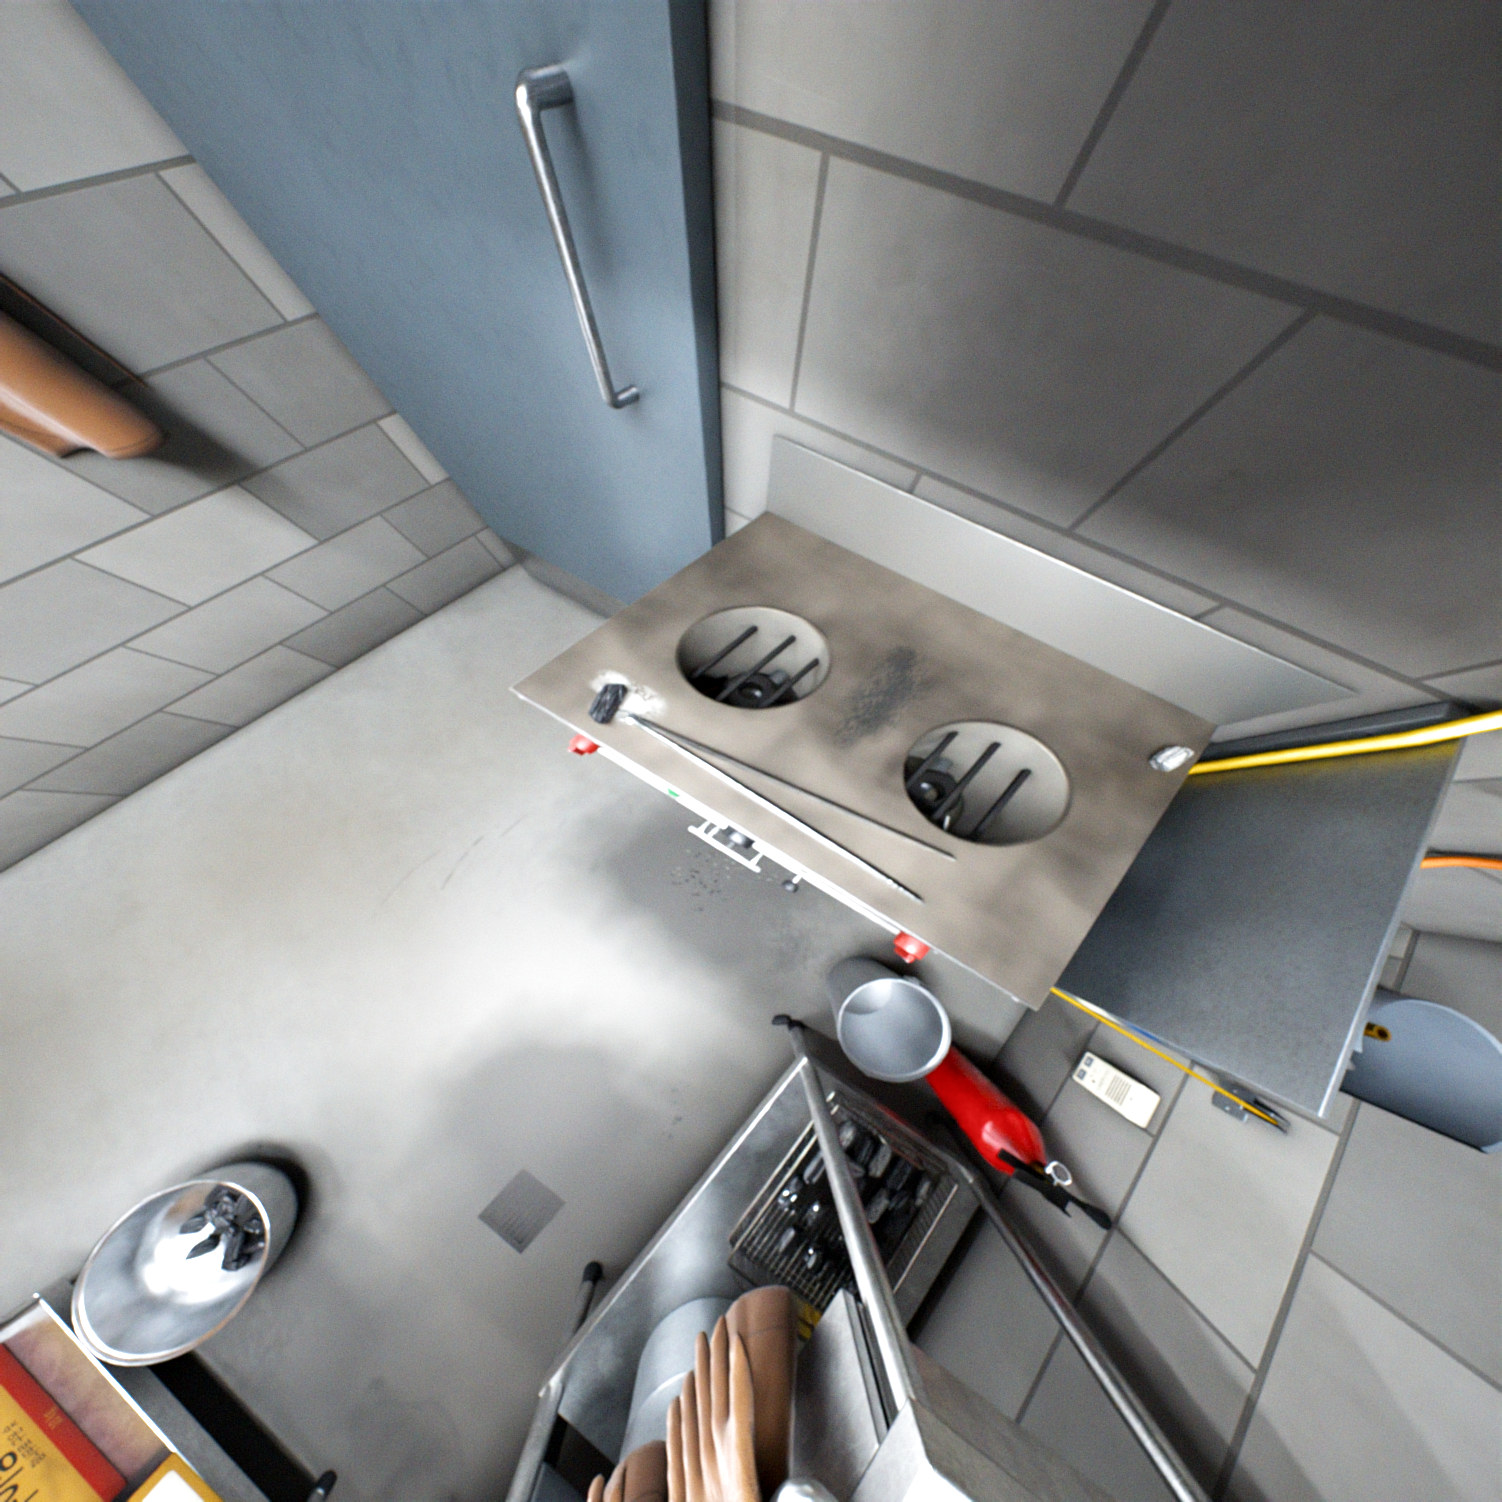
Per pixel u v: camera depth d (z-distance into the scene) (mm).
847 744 489
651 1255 753
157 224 629
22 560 763
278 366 808
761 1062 1025
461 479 1054
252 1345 822
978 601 553
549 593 1491
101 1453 706
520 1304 859
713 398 487
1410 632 346
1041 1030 1014
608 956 1092
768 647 665
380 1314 845
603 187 345
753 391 469
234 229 675
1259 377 273
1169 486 347
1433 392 244
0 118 515
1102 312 285
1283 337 255
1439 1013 502
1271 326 254
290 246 622
